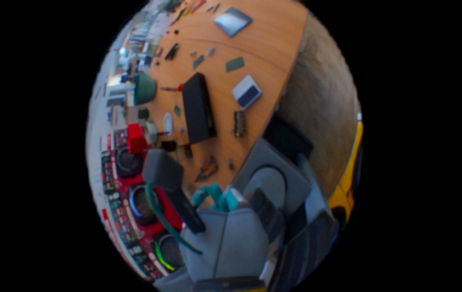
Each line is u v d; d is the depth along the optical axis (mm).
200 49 557
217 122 553
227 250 55
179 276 105
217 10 444
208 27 503
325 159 793
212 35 499
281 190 295
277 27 307
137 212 1101
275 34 326
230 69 476
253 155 407
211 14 473
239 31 413
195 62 585
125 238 601
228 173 555
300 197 316
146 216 1177
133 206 1115
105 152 1190
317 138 842
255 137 462
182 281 92
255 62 410
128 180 1396
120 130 1941
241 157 507
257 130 453
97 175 704
